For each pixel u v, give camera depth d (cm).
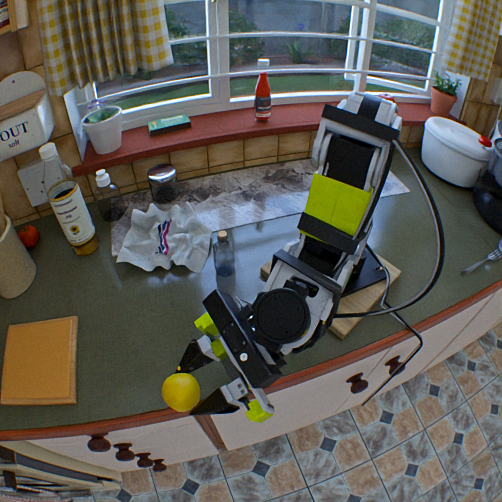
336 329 55.0
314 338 38.6
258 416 35.3
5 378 45.6
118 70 56.1
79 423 43.7
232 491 106.2
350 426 124.4
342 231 35.7
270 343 32.2
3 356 49.9
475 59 70.2
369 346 54.4
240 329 34.9
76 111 69.6
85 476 77.2
